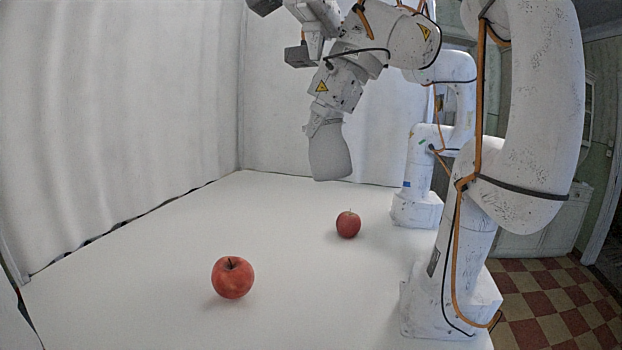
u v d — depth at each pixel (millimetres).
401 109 832
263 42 905
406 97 815
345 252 468
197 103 734
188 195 726
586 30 879
